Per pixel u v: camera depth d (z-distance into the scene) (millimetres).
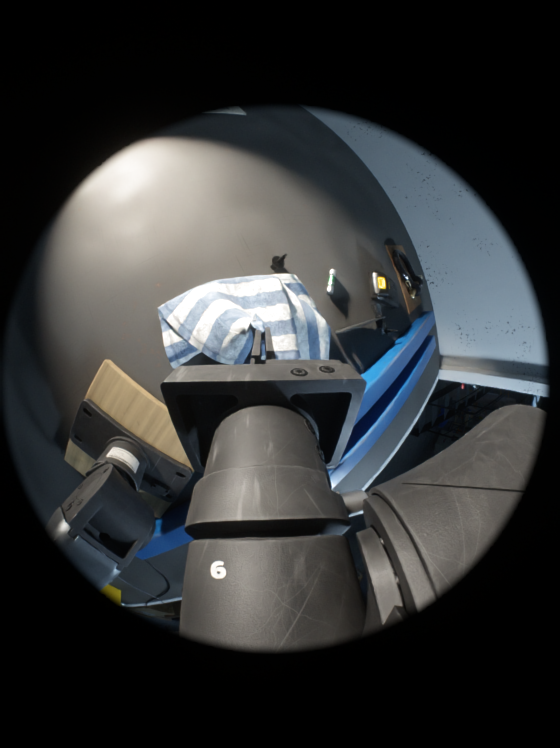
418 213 370
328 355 291
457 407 2342
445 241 357
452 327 543
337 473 305
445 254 394
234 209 209
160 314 193
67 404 142
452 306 496
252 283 220
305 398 97
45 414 118
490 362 411
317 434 92
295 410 83
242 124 139
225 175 184
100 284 148
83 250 117
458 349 557
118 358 178
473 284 353
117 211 125
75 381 148
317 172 260
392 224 411
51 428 124
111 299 161
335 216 296
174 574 224
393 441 495
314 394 96
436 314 591
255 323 159
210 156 156
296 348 235
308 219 268
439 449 3836
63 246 92
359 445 323
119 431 166
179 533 185
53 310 112
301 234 266
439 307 559
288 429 68
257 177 208
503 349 328
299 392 79
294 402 85
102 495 69
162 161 121
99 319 157
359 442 326
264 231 237
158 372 205
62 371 135
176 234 182
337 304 317
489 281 278
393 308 388
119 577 147
